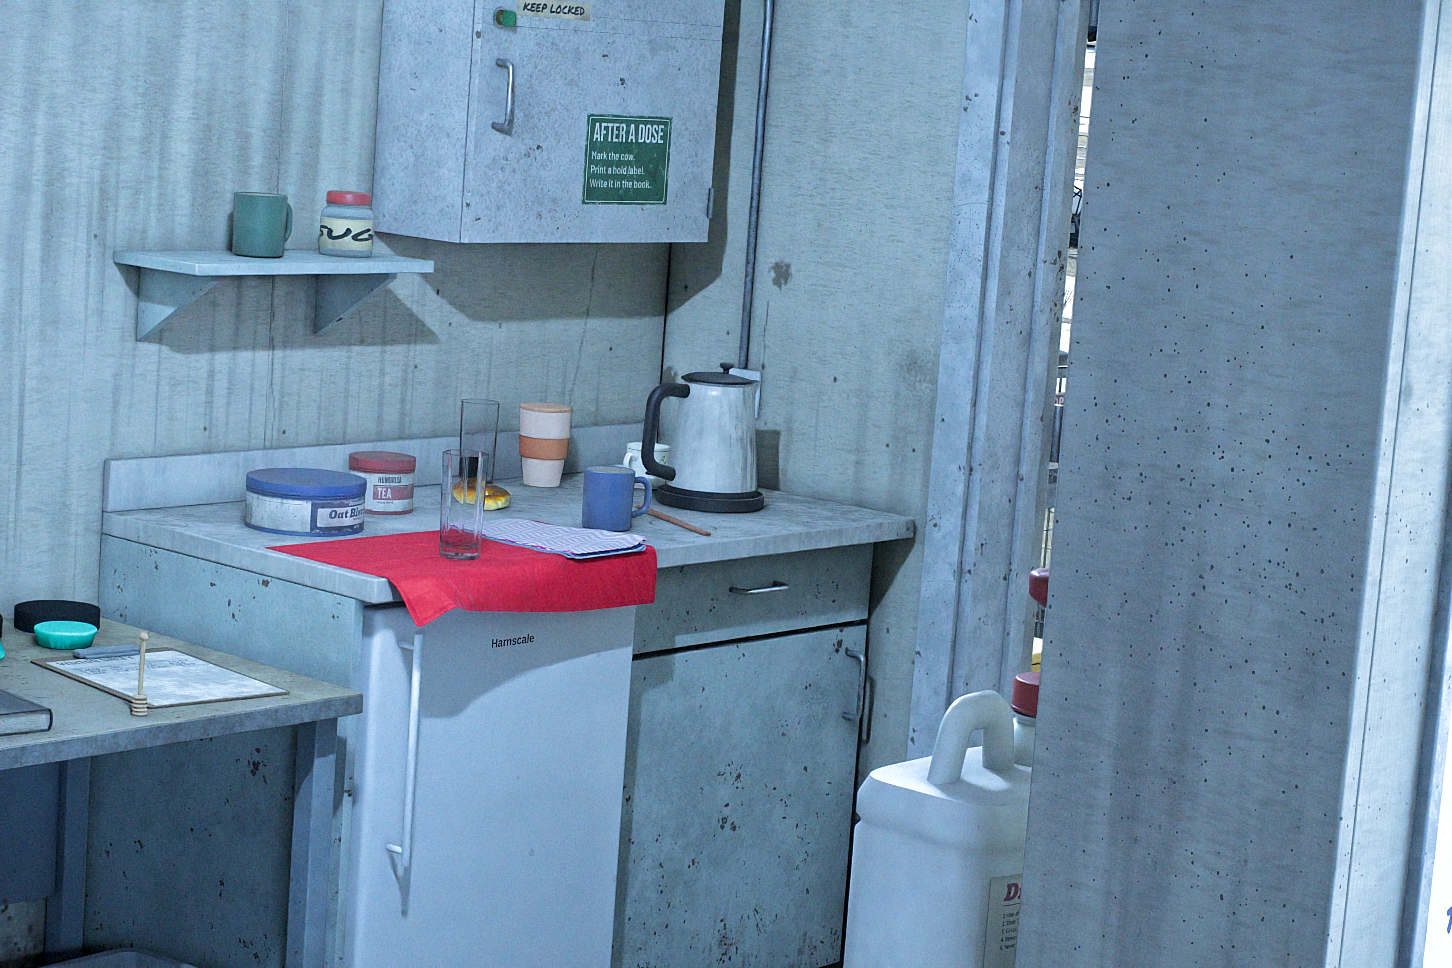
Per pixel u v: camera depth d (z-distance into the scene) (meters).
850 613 5.255
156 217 4.679
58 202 4.538
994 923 2.002
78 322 4.598
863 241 5.283
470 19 4.831
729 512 5.126
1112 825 1.817
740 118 5.448
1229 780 1.762
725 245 5.489
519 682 4.578
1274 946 1.749
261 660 4.456
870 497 5.307
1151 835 1.800
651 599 4.716
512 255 5.273
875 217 5.263
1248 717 1.751
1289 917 1.742
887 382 5.268
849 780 5.324
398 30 4.940
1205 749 1.772
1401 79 1.664
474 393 5.253
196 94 4.702
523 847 4.639
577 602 4.580
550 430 5.225
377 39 4.965
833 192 5.320
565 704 4.663
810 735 5.222
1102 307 1.800
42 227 4.523
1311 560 1.718
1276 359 1.725
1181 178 1.759
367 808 4.383
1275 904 1.747
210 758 4.546
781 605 5.109
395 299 5.081
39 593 4.618
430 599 4.302
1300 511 1.721
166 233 4.699
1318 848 1.726
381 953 4.443
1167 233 1.768
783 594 5.109
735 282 5.479
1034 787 1.853
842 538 5.075
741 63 5.439
